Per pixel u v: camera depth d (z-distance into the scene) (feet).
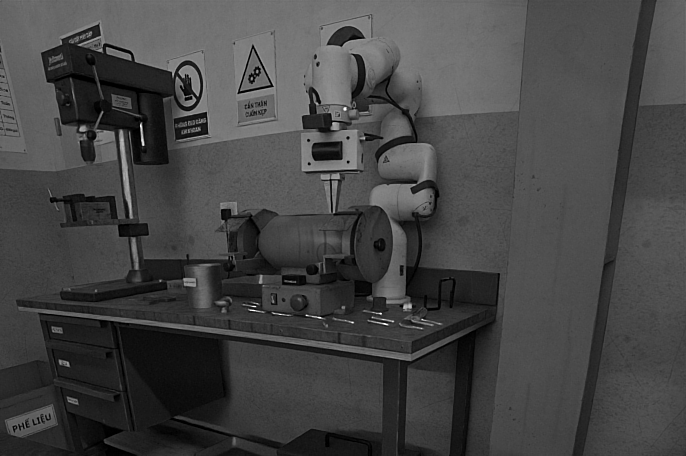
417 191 4.030
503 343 3.648
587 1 2.581
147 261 6.586
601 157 2.859
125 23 5.375
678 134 3.317
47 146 6.813
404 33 3.974
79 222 4.785
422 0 3.802
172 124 5.571
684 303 3.722
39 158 6.764
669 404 4.062
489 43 3.694
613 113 2.733
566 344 3.415
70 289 5.237
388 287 4.447
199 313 4.092
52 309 5.121
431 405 5.272
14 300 6.984
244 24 4.656
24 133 6.508
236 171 5.390
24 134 6.511
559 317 3.371
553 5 2.666
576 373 3.454
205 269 4.208
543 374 3.580
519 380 3.690
